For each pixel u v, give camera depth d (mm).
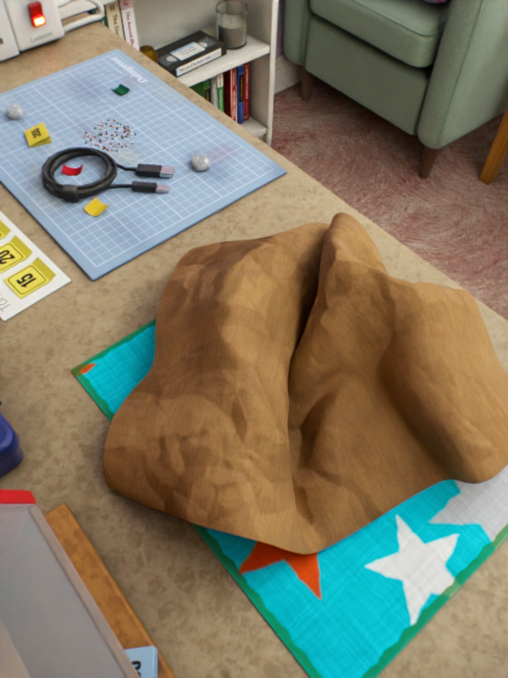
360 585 344
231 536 360
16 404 414
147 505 356
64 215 525
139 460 357
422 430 372
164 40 1526
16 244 503
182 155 578
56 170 562
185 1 1493
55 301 470
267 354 360
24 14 661
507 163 1750
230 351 354
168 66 1412
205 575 347
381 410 389
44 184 539
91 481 381
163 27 1499
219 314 375
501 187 1684
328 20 1571
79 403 415
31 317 460
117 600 324
